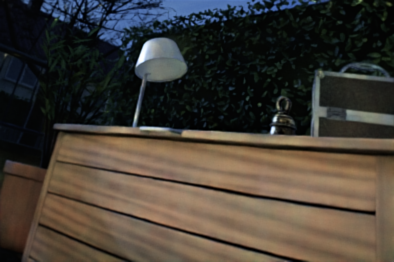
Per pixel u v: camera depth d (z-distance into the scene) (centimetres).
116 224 104.2
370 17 177.7
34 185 167.5
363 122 88.8
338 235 67.6
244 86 214.8
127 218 102.5
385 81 91.7
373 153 70.5
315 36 198.4
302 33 204.3
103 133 124.1
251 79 213.6
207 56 236.8
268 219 77.4
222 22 247.7
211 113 222.3
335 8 197.6
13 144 206.3
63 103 187.2
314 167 75.8
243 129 203.6
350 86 93.1
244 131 202.7
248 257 76.6
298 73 195.9
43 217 127.1
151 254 92.5
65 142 137.0
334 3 193.6
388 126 87.2
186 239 87.9
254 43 216.6
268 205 78.6
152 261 91.4
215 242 82.9
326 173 73.7
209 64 239.5
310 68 192.7
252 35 226.3
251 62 218.5
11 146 205.4
